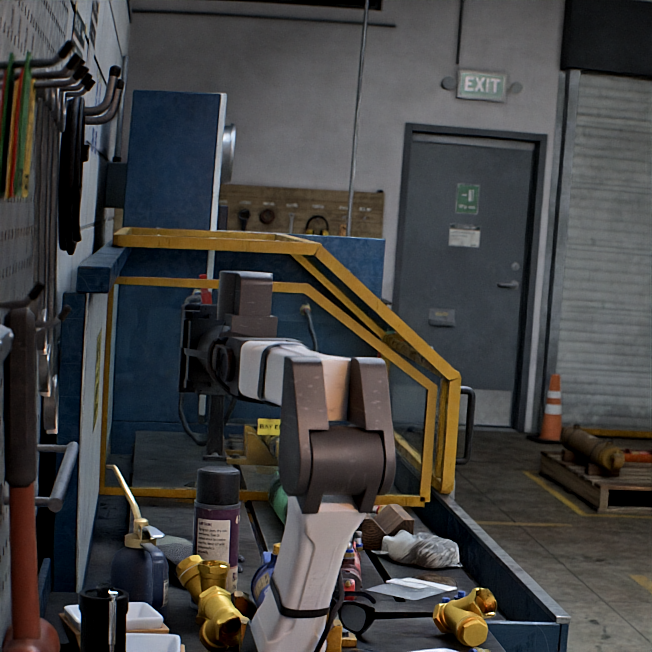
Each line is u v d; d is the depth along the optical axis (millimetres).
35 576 1335
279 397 1529
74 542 2365
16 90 1202
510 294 11536
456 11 10896
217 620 1991
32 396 1303
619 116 11285
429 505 3736
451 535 3467
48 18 1773
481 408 11647
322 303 3422
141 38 10429
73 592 2379
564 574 6983
